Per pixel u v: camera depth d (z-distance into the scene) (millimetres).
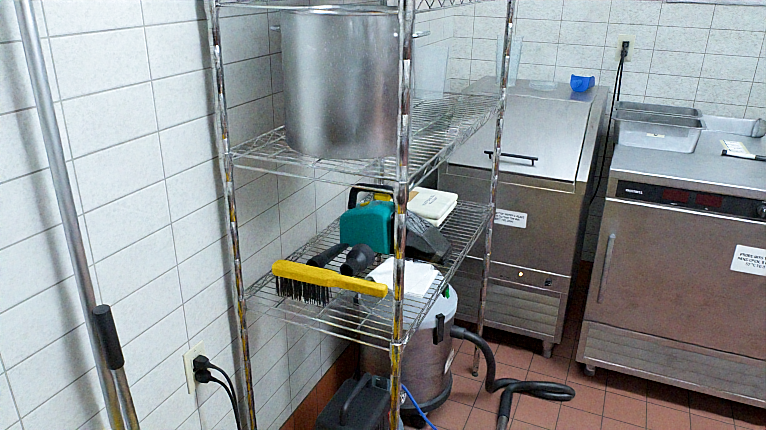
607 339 2114
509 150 2163
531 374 2293
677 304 1954
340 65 1142
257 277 1543
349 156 1217
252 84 1376
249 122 1391
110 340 966
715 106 2401
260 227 1515
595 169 2588
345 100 1170
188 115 1193
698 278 1893
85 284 954
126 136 1052
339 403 1640
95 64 963
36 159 894
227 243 1394
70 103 932
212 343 1407
